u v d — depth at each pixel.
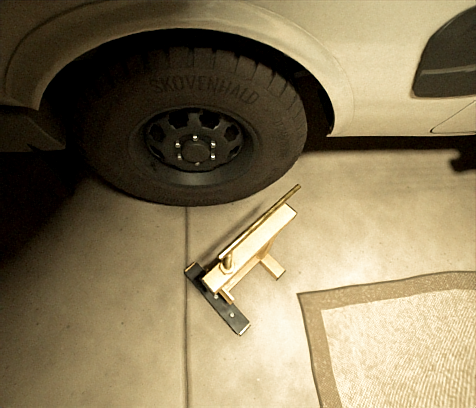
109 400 0.869
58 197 1.233
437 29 0.560
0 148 0.799
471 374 0.981
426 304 1.078
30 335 0.950
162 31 0.631
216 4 0.472
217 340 0.983
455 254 1.205
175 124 0.898
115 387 0.886
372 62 0.614
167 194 1.102
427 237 1.241
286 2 0.483
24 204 1.203
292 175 1.373
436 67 0.621
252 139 0.887
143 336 0.972
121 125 0.754
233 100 0.708
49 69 0.542
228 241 1.176
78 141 0.803
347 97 0.711
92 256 1.108
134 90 0.649
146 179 1.008
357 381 0.930
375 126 0.873
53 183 1.268
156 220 1.206
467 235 1.259
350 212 1.285
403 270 1.154
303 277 1.117
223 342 0.980
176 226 1.197
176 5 0.465
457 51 0.595
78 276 1.063
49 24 0.483
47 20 0.481
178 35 0.612
